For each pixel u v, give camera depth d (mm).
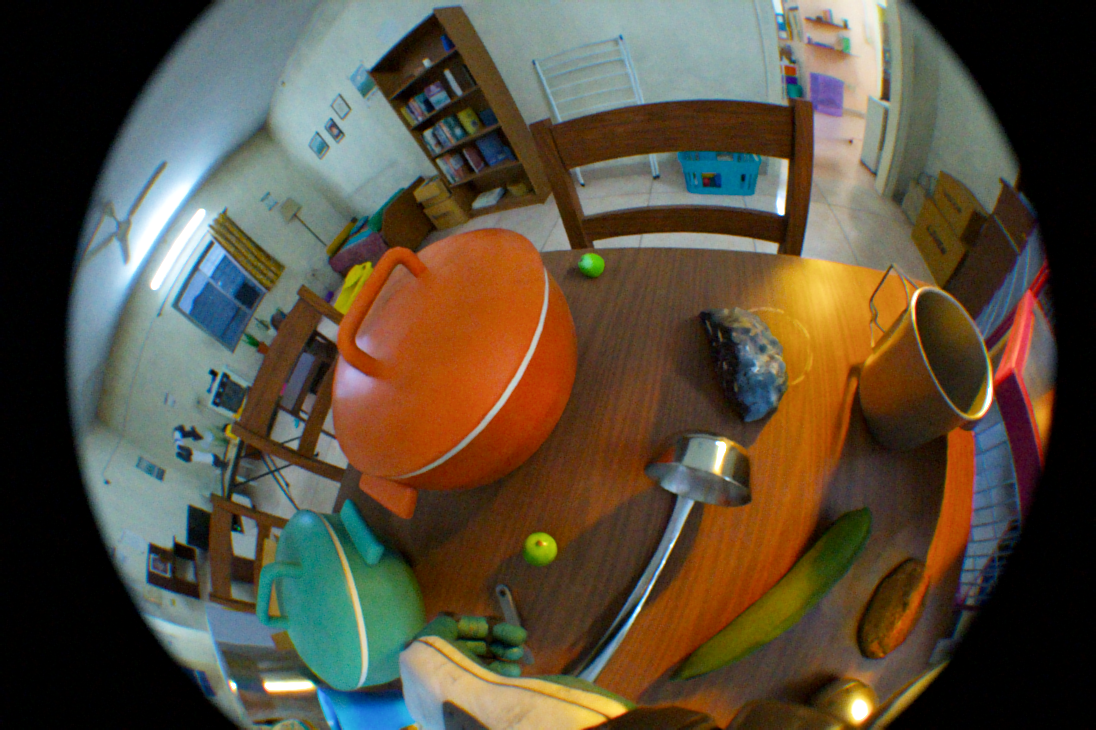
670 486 176
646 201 1581
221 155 1042
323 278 3154
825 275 205
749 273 243
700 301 250
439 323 166
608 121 301
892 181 747
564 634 144
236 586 680
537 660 134
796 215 276
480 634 108
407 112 1431
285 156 2027
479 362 146
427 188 2055
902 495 88
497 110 1358
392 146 1981
